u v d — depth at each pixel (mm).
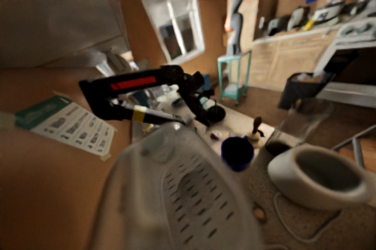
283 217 219
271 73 1686
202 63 2430
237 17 1099
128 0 1333
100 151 291
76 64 426
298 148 207
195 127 507
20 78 223
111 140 363
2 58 176
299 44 1232
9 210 121
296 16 1313
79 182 203
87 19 178
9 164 141
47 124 212
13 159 147
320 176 214
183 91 327
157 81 273
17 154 153
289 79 1268
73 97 332
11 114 172
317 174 218
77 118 288
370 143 699
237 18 1103
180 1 1628
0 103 171
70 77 382
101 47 358
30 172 154
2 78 194
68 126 250
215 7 1928
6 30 127
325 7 1053
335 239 180
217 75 2896
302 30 1190
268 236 208
